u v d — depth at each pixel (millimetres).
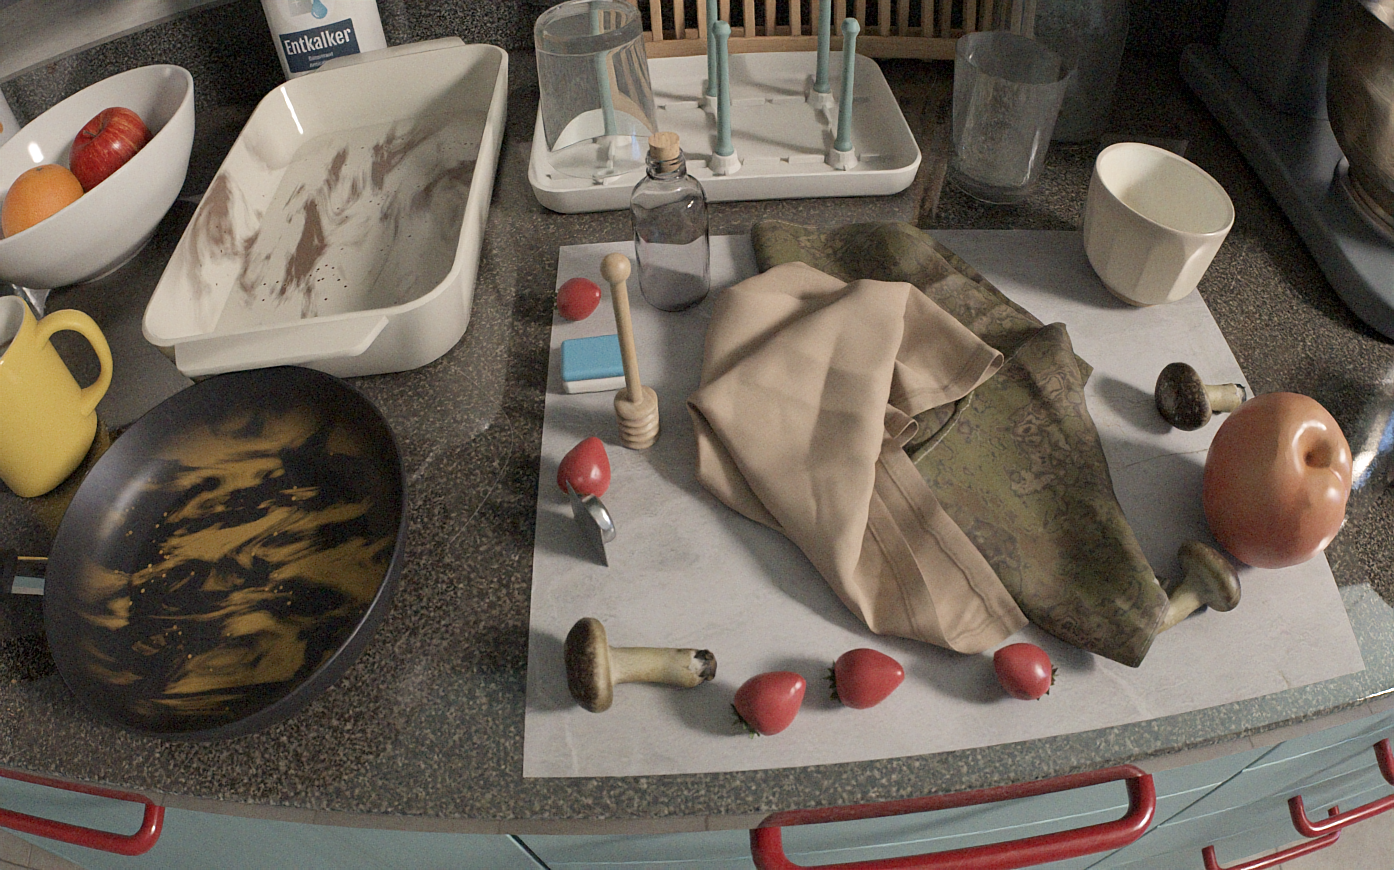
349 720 345
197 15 624
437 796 325
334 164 591
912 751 327
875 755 328
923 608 347
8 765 327
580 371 434
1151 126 598
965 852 364
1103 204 430
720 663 356
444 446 432
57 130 569
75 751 332
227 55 662
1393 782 469
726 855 475
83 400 437
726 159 547
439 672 359
